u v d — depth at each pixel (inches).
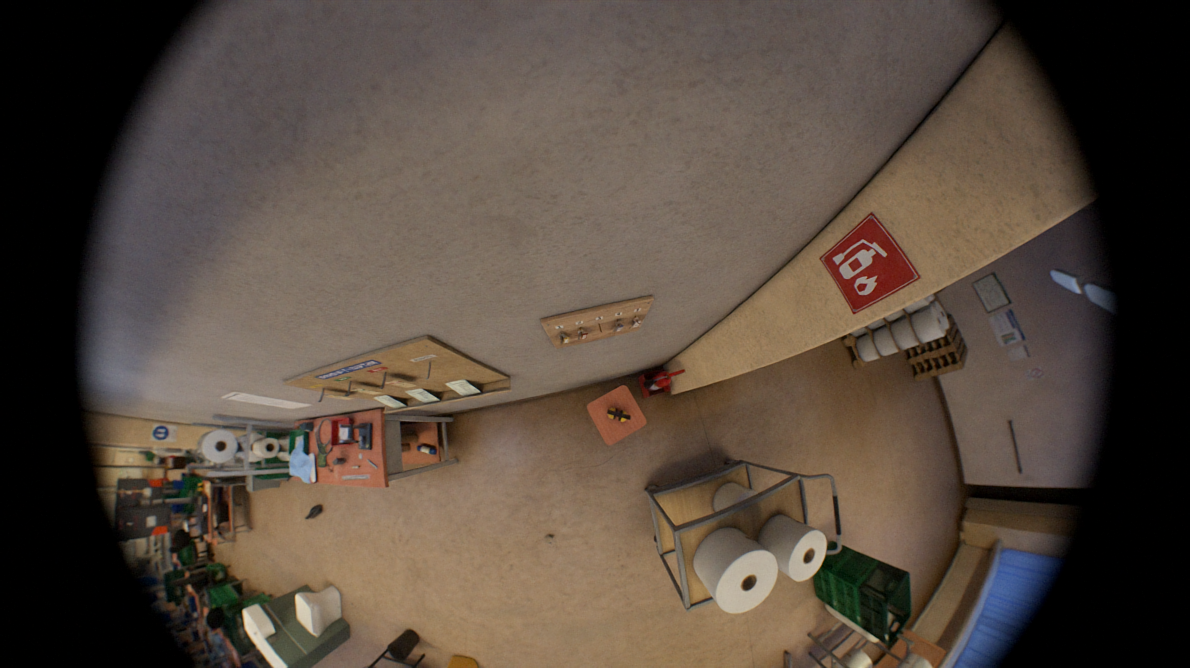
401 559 44.91
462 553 49.67
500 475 62.01
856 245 11.77
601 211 10.53
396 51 2.18
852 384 71.27
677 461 64.18
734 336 33.87
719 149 7.75
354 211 5.74
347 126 3.14
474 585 44.87
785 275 21.15
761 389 72.74
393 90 3.06
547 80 4.49
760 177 9.38
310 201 4.23
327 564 35.05
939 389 62.69
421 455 55.45
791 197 10.95
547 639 37.33
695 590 26.37
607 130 6.59
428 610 37.21
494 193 7.98
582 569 50.00
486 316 17.18
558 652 34.85
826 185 9.73
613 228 11.88
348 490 52.55
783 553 22.33
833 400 69.08
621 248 13.72
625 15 2.87
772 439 65.10
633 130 6.71
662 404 71.70
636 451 65.83
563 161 7.51
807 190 10.28
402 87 3.12
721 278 21.09
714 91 5.19
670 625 39.46
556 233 11.24
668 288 20.64
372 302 10.90
